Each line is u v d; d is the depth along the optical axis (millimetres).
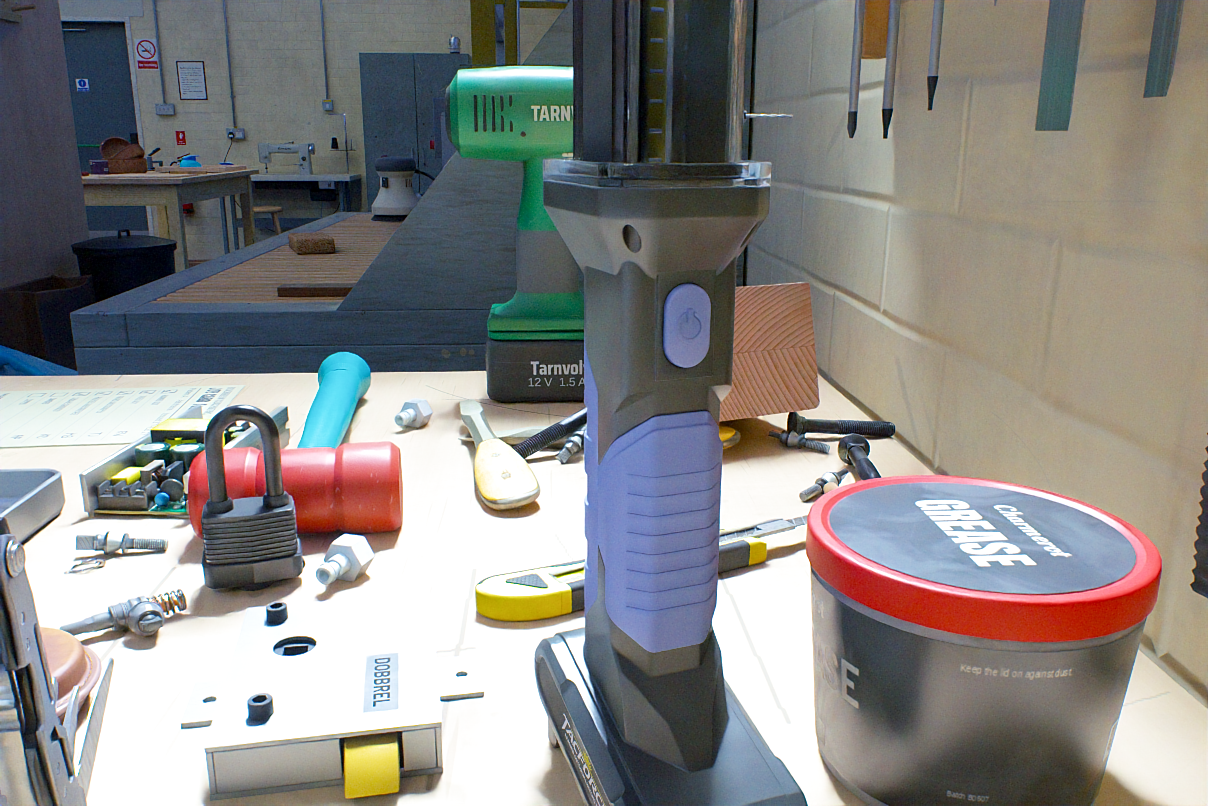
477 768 308
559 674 291
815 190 846
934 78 499
